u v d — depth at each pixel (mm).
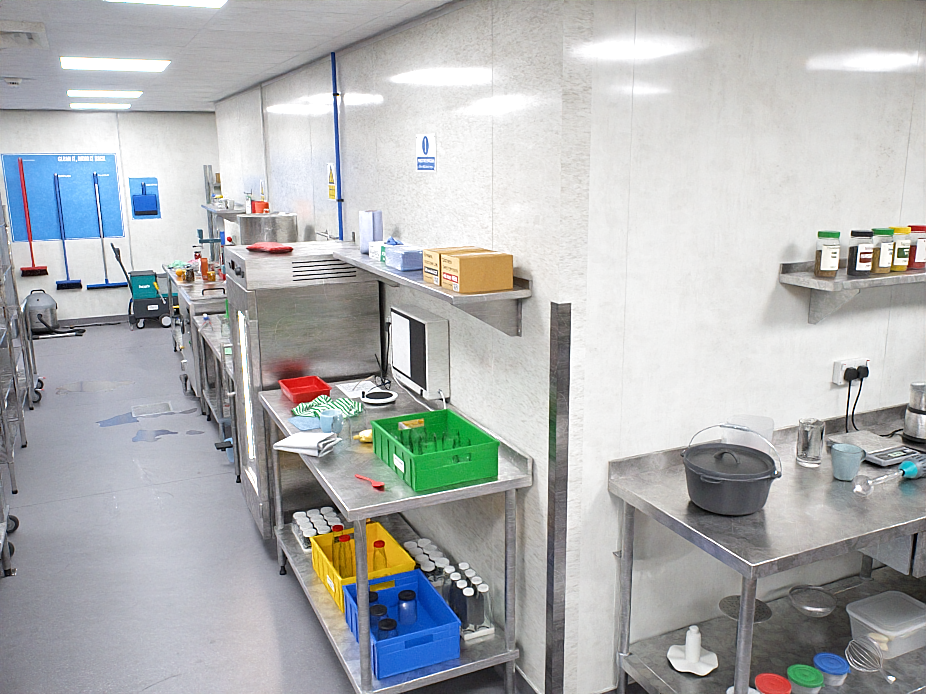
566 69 2308
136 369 7627
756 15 2546
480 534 3178
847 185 2857
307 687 3041
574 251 2443
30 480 5025
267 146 6049
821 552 2201
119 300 9769
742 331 2791
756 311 2799
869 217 2935
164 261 9892
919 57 2875
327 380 3869
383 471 2743
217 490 4843
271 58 4506
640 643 2834
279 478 3750
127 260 9716
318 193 4862
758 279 2773
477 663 2793
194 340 6072
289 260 3676
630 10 2356
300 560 3502
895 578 3247
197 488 4876
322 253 3775
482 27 2721
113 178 9471
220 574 3870
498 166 2720
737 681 2243
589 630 2776
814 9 2637
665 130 2491
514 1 2510
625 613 2734
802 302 2882
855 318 3012
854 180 2867
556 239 2429
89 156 9321
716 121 2564
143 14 3079
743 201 2676
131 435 5818
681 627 2960
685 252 2619
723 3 2485
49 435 5837
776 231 2763
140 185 9606
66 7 2920
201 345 5983
